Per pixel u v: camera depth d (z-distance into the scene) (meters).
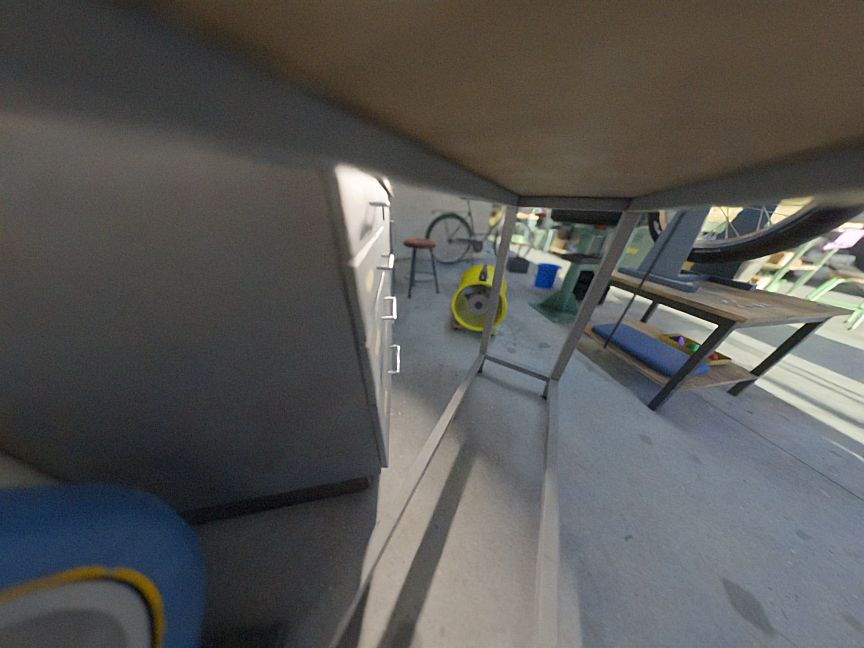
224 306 0.268
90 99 0.060
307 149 0.111
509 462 0.690
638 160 0.206
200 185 0.205
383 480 0.627
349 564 0.477
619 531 0.551
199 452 0.392
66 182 0.187
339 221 0.245
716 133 0.135
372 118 0.142
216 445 0.392
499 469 0.670
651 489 0.641
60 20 0.054
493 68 0.086
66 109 0.062
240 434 0.389
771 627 0.430
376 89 0.107
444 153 0.220
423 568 0.477
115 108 0.063
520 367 0.928
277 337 0.304
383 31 0.071
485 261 3.495
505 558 0.498
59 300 0.231
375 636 0.399
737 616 0.441
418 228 3.153
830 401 1.013
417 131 0.162
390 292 1.060
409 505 0.577
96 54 0.059
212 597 0.429
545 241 4.648
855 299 2.596
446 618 0.421
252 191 0.215
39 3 0.052
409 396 0.911
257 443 0.411
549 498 0.501
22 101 0.058
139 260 0.226
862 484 0.685
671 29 0.064
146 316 0.256
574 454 0.724
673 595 0.461
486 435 0.770
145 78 0.066
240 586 0.443
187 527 0.313
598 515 0.579
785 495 0.645
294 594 0.437
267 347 0.309
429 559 0.490
